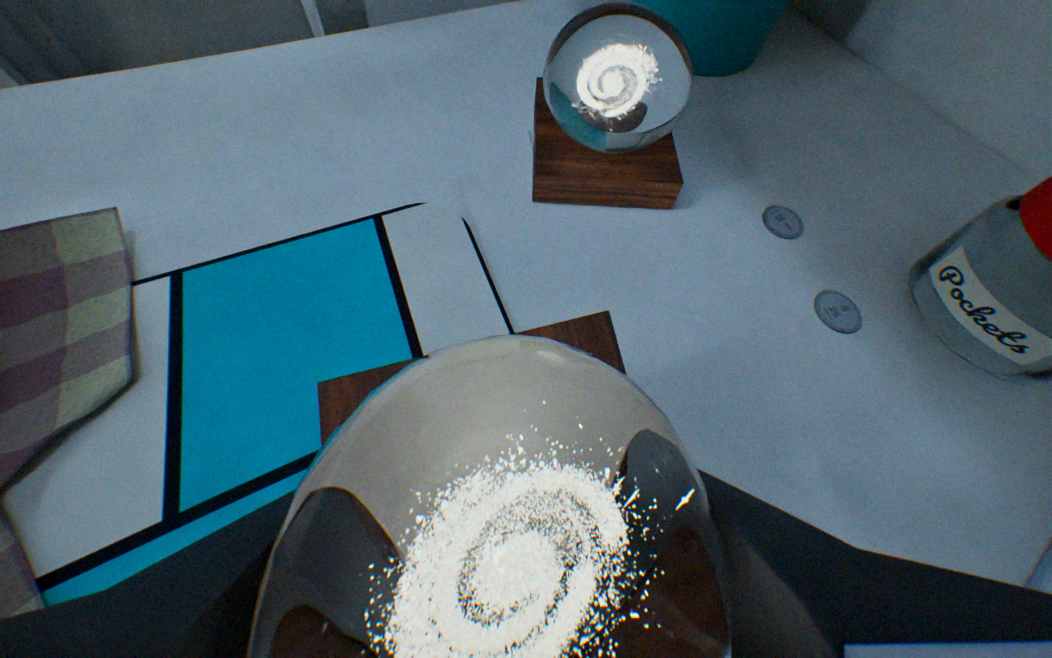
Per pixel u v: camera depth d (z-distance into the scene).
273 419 0.192
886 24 0.394
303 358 0.208
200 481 0.178
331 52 0.343
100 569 0.162
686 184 0.301
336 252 0.241
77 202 0.247
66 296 0.212
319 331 0.216
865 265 0.277
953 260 0.235
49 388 0.187
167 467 0.180
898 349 0.246
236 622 0.072
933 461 0.214
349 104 0.312
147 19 1.135
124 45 1.152
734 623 0.085
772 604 0.073
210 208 0.253
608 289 0.249
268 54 0.334
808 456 0.209
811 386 0.228
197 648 0.063
